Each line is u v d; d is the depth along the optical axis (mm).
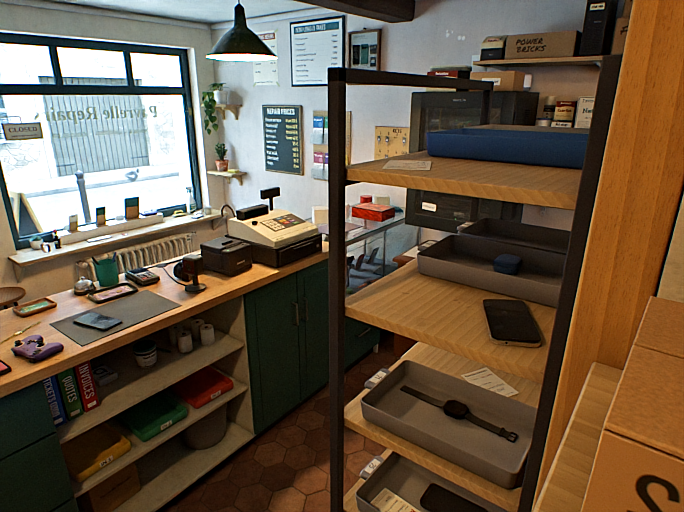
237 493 2024
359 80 645
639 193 273
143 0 3050
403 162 717
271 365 2194
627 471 144
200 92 4095
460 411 813
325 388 2765
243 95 4005
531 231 1073
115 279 1895
